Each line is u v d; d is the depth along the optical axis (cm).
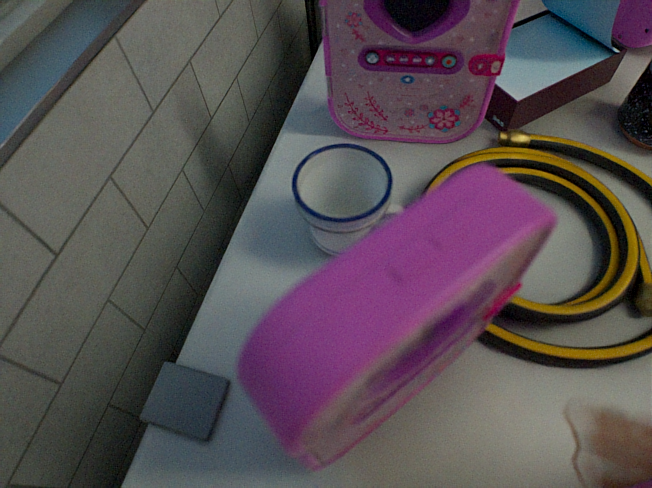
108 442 53.6
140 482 33.1
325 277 16.9
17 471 39.8
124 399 55.4
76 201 41.2
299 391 15.6
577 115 50.8
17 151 33.9
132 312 53.7
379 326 15.7
